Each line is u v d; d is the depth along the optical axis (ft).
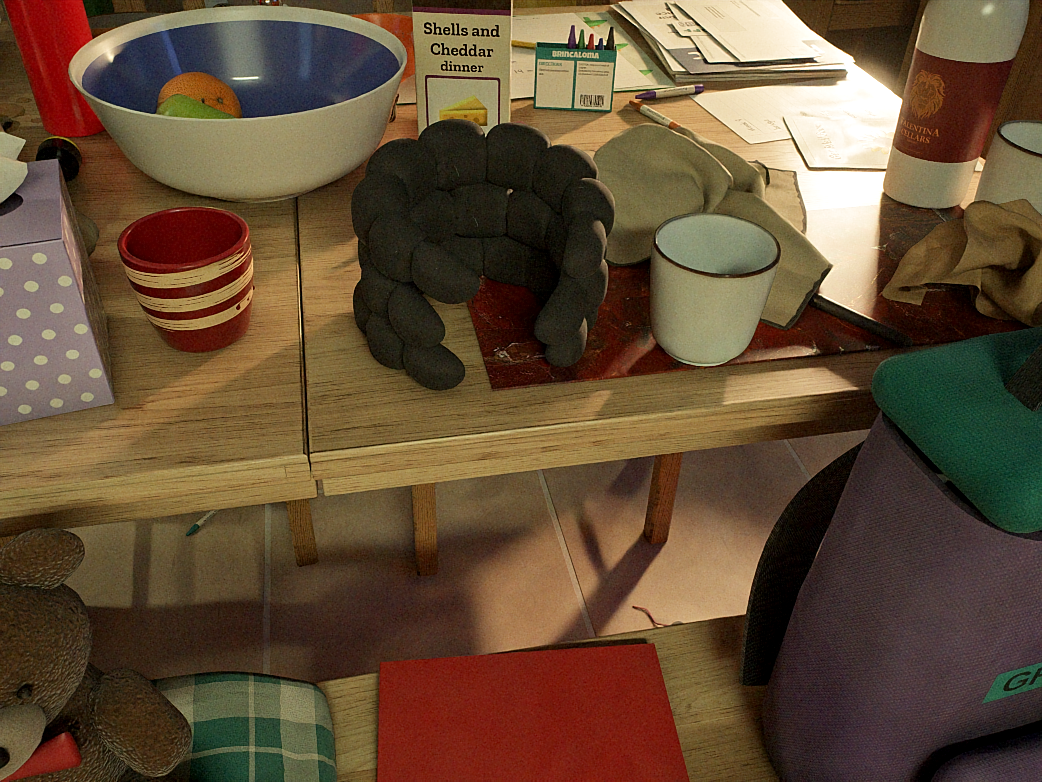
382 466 2.054
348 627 4.614
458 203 2.311
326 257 2.601
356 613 4.681
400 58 2.868
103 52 2.858
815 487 2.225
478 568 4.928
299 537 4.775
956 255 2.416
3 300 1.857
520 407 2.114
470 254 2.422
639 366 2.233
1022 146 2.780
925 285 2.555
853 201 2.953
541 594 4.805
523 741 2.465
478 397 2.138
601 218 2.112
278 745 2.294
